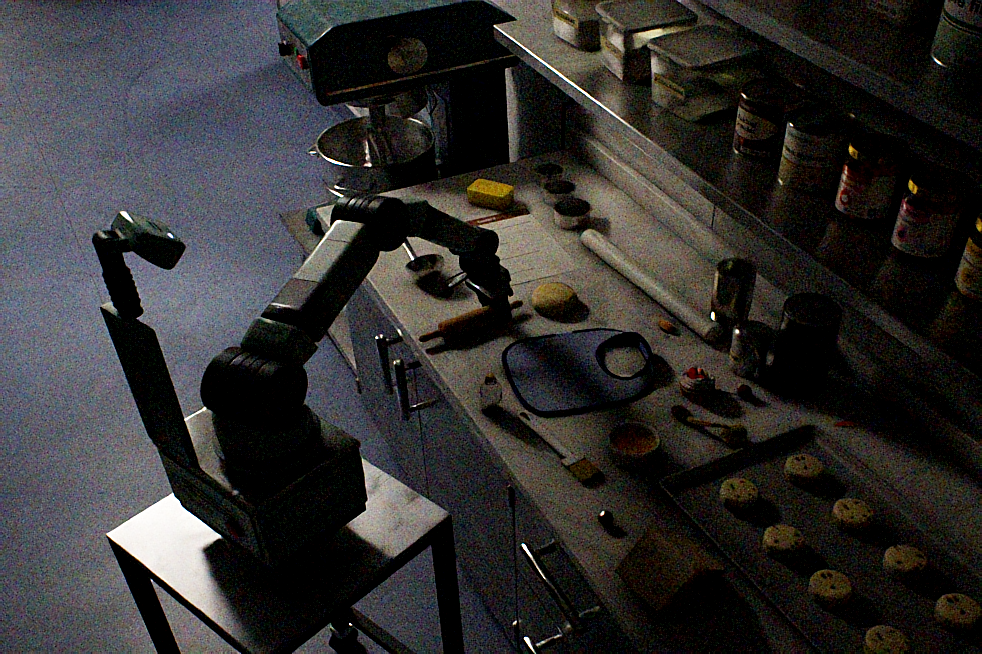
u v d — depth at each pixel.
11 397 3.426
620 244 2.490
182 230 4.183
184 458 1.702
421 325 2.263
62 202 4.366
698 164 1.854
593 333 2.223
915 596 1.689
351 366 3.328
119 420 3.327
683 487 1.877
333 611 1.782
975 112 1.280
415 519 1.910
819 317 1.945
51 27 5.789
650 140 1.928
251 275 3.931
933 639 1.628
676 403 2.052
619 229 2.540
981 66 1.337
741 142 1.857
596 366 2.134
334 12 2.671
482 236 2.054
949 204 1.575
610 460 1.935
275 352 1.630
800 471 1.865
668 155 1.886
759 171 1.830
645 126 1.969
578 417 2.026
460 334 2.218
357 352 2.939
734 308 2.170
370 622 2.474
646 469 1.915
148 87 5.197
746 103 1.808
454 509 2.545
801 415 2.018
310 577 1.815
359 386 3.073
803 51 1.484
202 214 4.273
